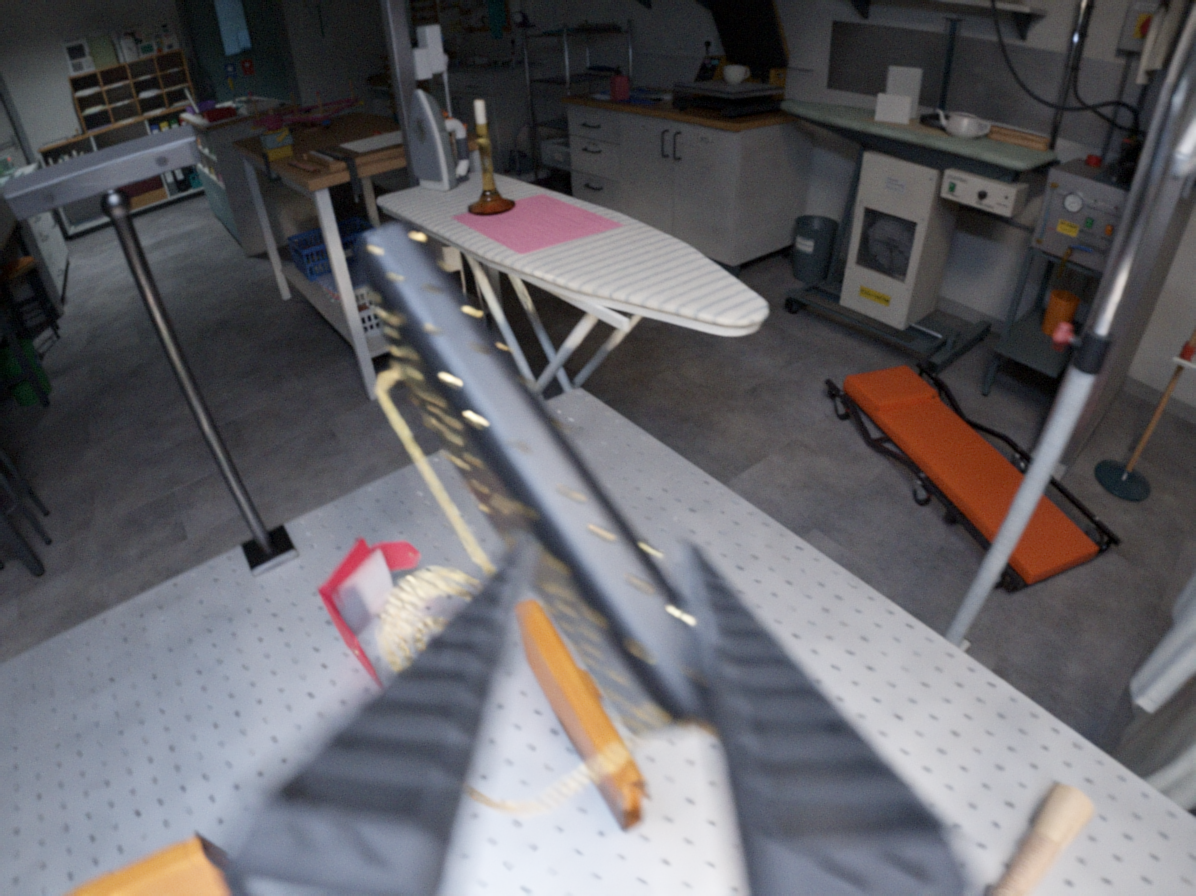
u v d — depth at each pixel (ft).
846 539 5.733
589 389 7.940
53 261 11.649
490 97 14.262
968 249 8.632
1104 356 2.146
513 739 1.800
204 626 2.142
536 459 0.658
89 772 1.653
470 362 0.704
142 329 10.355
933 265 7.966
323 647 2.074
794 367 8.165
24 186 1.349
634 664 0.583
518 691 1.931
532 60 14.778
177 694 1.908
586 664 0.845
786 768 0.380
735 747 0.380
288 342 9.445
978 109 7.575
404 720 0.424
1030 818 1.464
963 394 7.531
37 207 1.399
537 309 9.829
